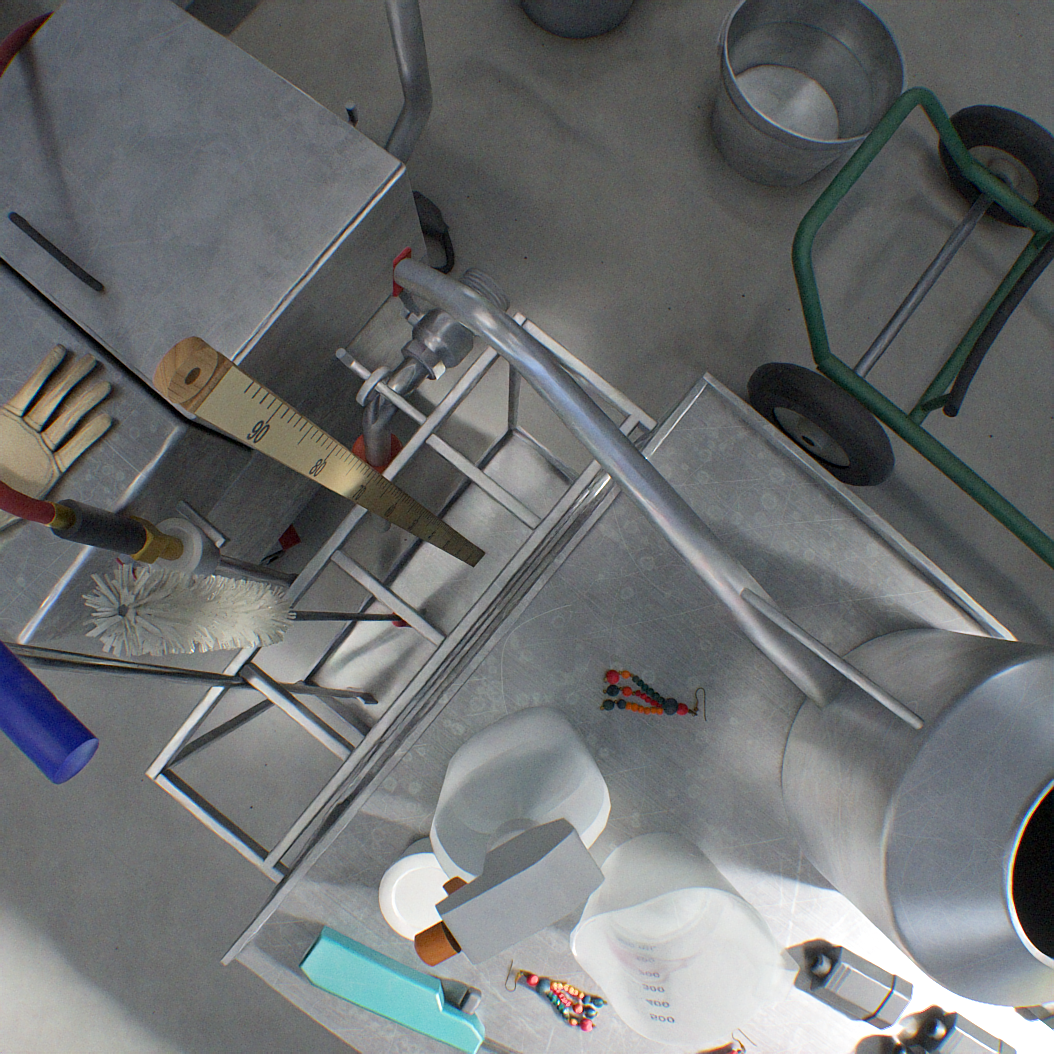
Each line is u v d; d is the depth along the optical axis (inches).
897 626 24.18
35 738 12.79
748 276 59.68
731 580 18.84
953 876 15.94
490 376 59.50
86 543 27.51
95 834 58.56
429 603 53.28
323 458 21.05
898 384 59.39
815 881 23.95
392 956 23.92
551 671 24.18
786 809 23.78
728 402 23.97
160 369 13.34
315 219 30.08
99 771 58.71
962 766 16.33
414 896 21.68
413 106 29.72
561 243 59.79
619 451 15.61
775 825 24.01
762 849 23.99
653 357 59.51
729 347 59.51
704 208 59.85
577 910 23.95
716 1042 23.79
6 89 30.34
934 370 59.42
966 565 58.96
